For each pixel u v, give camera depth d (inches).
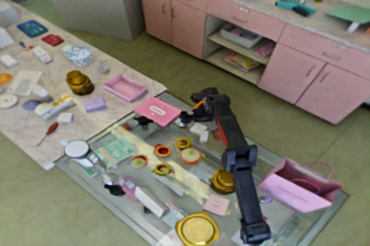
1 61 55.23
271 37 73.10
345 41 60.97
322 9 67.78
